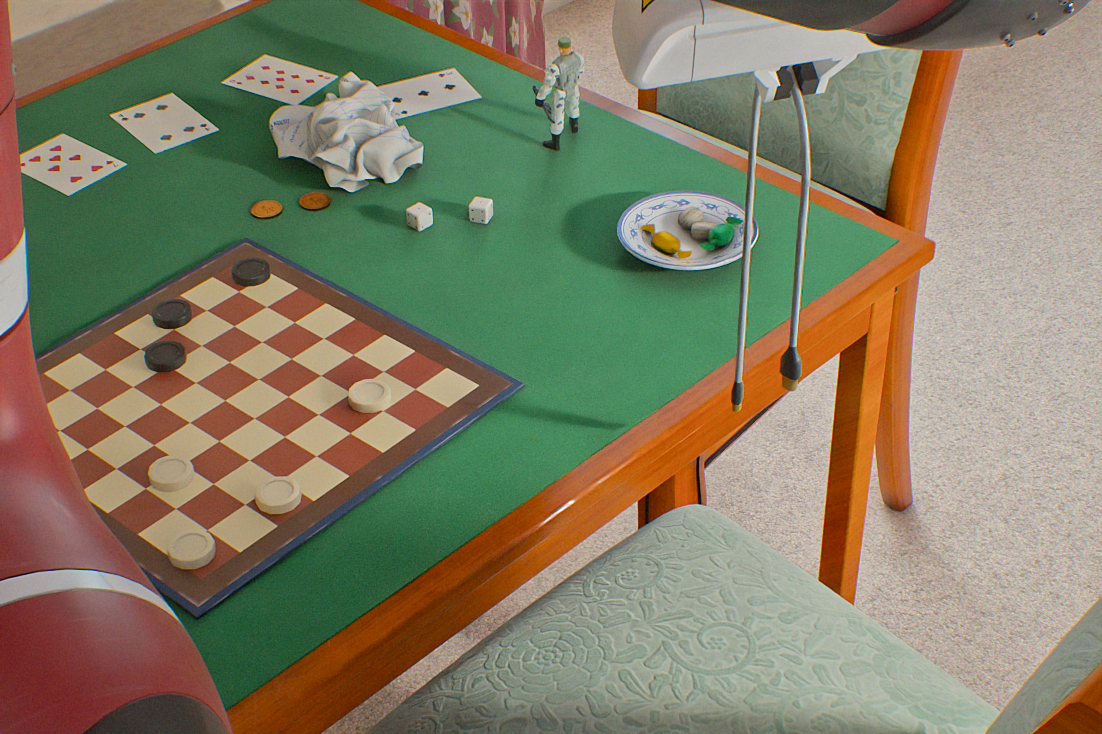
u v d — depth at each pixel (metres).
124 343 1.273
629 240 1.338
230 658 1.027
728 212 1.369
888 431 2.019
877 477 2.184
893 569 2.054
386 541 1.102
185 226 1.403
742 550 1.378
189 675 0.596
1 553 0.605
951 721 1.227
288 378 1.234
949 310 2.461
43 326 1.299
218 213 1.417
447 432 1.182
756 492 2.169
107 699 0.564
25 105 1.573
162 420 1.201
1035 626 1.975
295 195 1.435
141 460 1.167
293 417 1.199
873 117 1.766
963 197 2.694
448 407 1.203
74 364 1.255
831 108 1.794
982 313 2.453
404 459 1.160
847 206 1.398
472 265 1.346
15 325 0.655
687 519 1.420
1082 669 0.664
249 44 1.653
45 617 0.581
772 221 1.382
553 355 1.251
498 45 2.148
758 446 2.239
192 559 1.079
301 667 1.021
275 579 1.078
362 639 1.037
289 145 1.462
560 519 1.127
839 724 1.213
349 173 1.444
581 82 3.025
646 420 1.192
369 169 1.450
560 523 1.130
